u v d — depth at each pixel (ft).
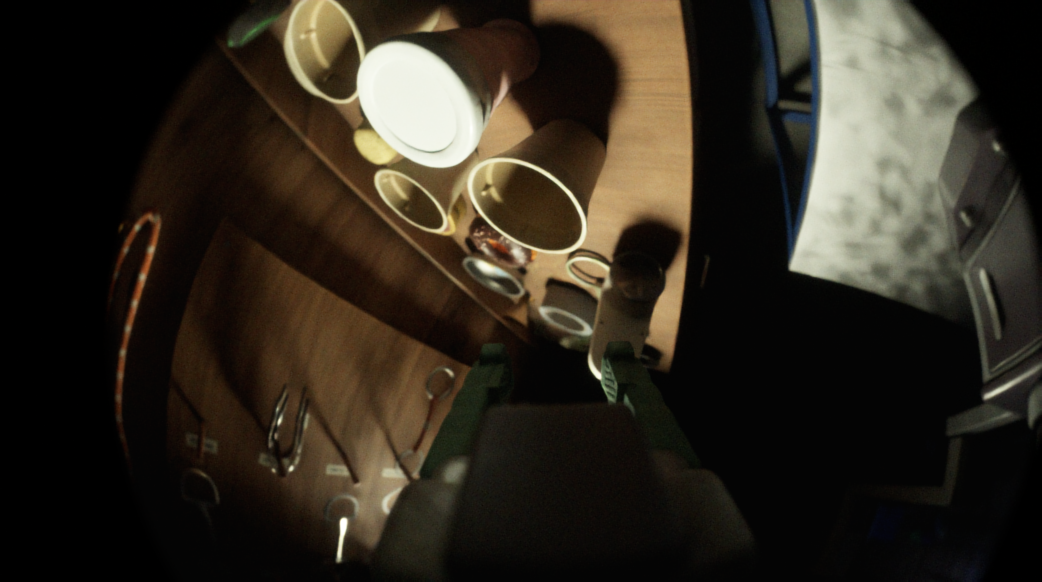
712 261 4.629
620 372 0.444
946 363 0.966
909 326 2.518
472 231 1.049
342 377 1.047
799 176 1.096
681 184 0.603
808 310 4.267
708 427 4.514
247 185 0.370
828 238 0.765
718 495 0.165
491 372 0.435
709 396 4.403
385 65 0.189
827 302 3.738
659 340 1.715
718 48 1.334
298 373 0.805
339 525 0.901
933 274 0.420
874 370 4.291
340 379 1.037
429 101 0.268
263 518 0.509
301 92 0.344
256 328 0.573
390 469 1.417
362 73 0.189
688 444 0.284
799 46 0.815
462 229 1.326
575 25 0.281
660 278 0.937
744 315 5.698
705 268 1.400
